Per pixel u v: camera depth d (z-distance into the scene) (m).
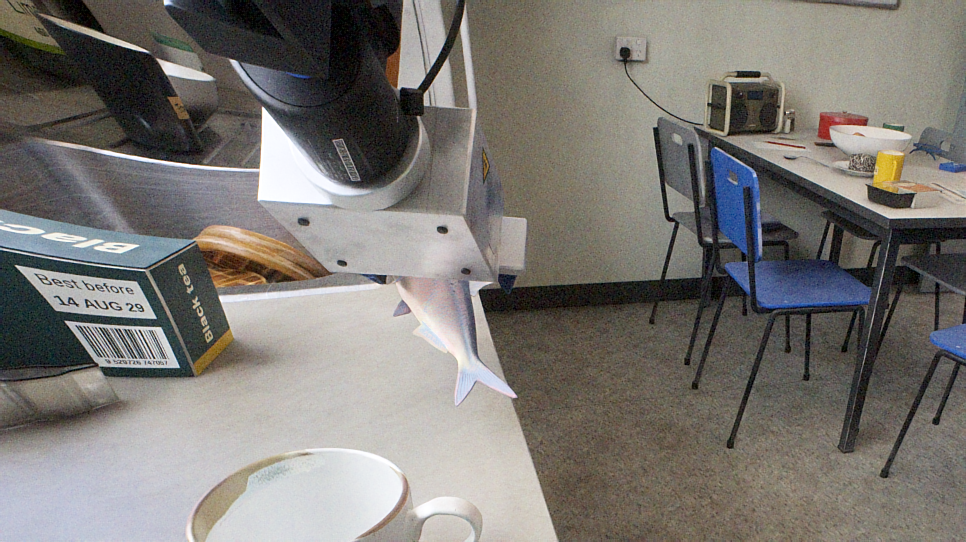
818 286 2.151
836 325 3.157
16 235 0.446
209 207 1.009
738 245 2.050
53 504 0.361
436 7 1.669
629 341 2.865
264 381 0.483
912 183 1.923
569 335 2.871
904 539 1.901
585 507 1.925
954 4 2.913
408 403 0.469
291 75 0.293
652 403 2.447
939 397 2.625
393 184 0.349
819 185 2.025
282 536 0.318
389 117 0.323
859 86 2.987
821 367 2.782
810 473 2.144
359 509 0.328
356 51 0.297
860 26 2.835
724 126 2.639
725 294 2.354
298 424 0.440
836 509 1.996
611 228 2.988
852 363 2.830
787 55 2.809
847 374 2.743
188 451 0.408
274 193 0.358
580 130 2.716
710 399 2.501
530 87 2.563
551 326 2.933
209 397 0.461
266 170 0.358
